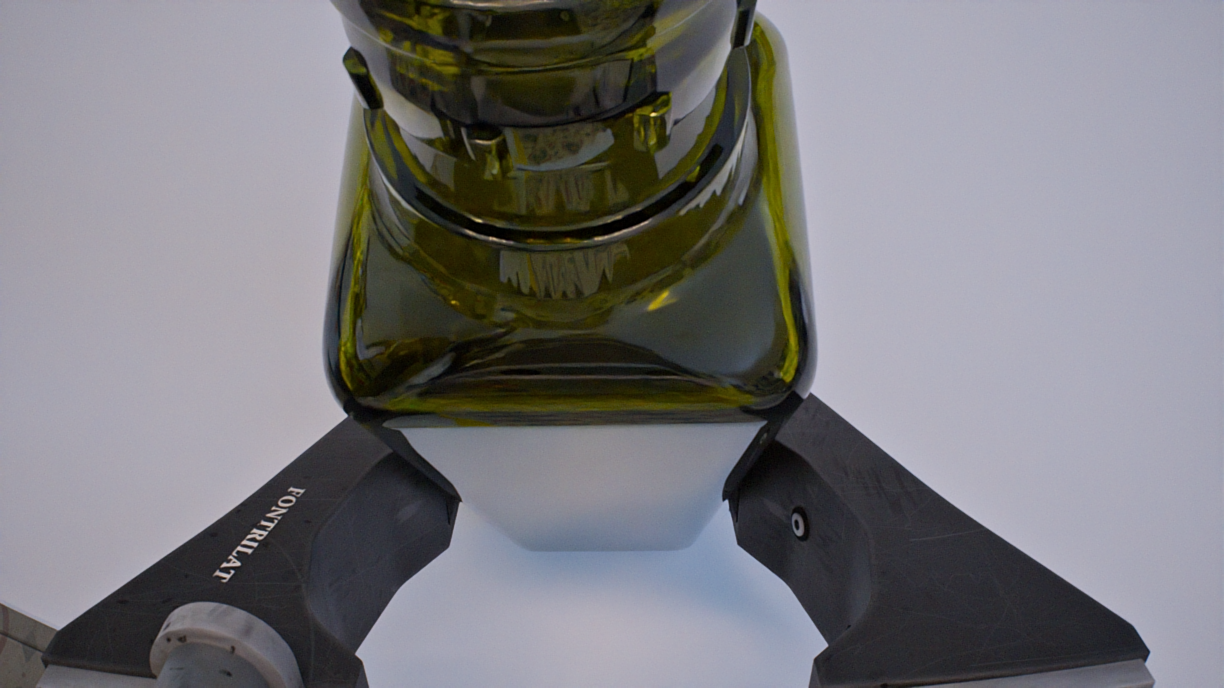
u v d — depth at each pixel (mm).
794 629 220
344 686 90
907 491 123
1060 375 240
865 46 274
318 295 250
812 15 278
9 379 243
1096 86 271
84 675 88
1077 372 240
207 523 229
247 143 266
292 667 86
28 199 263
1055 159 261
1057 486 230
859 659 94
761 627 220
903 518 118
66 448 236
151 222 258
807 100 268
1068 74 272
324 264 253
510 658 219
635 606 222
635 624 221
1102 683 88
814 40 275
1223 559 222
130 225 258
